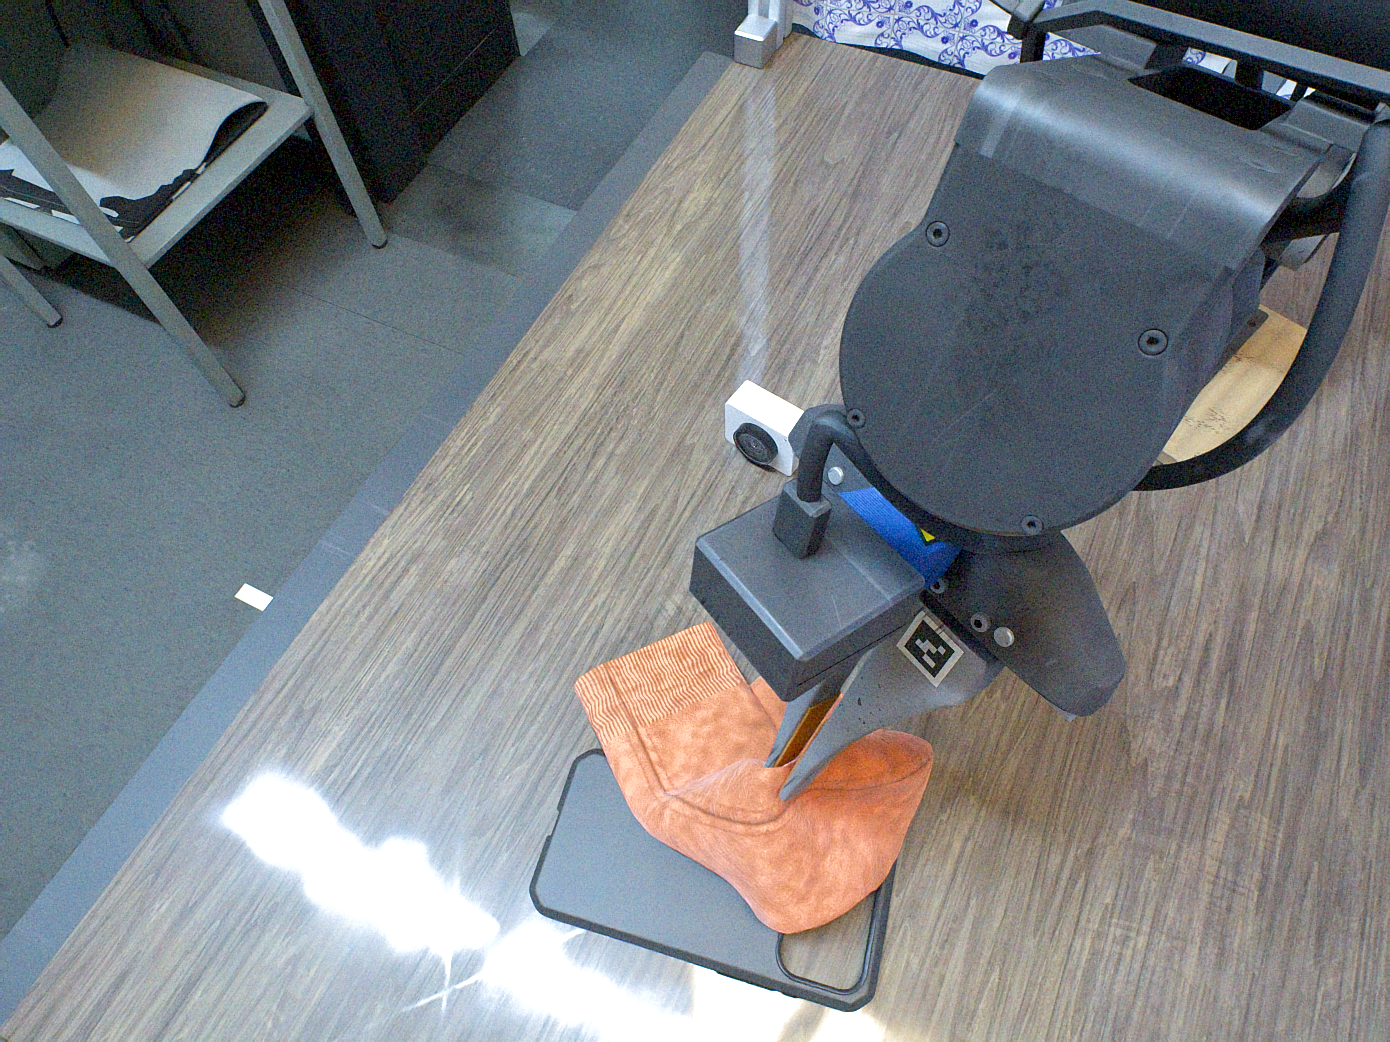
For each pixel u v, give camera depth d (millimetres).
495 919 428
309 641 504
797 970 413
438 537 535
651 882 423
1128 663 481
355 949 424
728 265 638
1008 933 418
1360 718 462
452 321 1651
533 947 422
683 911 416
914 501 172
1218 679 475
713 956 406
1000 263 144
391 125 1730
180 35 1667
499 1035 404
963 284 149
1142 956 411
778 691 215
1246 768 451
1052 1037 396
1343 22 152
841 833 390
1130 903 422
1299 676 474
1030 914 421
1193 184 124
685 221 662
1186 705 468
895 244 154
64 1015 414
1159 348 135
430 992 414
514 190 1824
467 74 1908
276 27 1363
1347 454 542
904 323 158
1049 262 139
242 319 1672
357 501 553
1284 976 405
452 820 452
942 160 686
